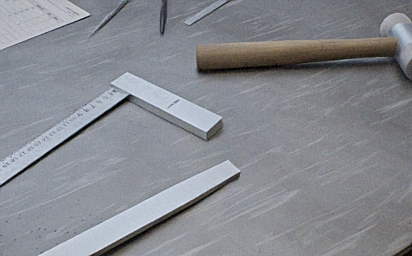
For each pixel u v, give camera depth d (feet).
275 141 1.714
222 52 2.031
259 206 1.481
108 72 2.105
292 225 1.420
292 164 1.620
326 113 1.831
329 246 1.358
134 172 1.614
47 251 1.315
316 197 1.502
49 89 2.016
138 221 1.401
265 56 2.035
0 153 1.711
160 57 2.191
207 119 1.757
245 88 1.978
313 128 1.764
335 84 1.979
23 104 1.938
